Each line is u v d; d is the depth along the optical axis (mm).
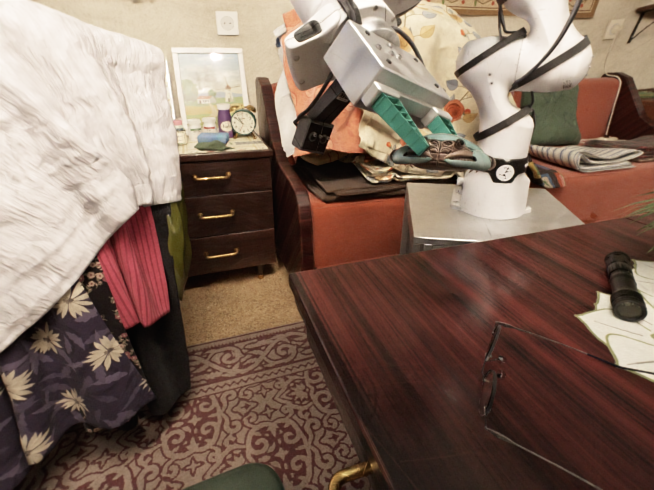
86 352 700
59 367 729
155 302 783
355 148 1168
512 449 276
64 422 770
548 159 1616
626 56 2233
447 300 443
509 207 886
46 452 736
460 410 306
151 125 753
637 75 2319
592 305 437
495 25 1884
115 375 742
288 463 872
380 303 435
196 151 1276
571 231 622
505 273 500
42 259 618
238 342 1235
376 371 343
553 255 546
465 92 1151
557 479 259
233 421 971
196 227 1359
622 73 2125
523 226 857
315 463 873
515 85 796
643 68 2311
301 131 482
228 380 1092
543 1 711
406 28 1054
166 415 984
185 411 996
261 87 1486
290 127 1192
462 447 277
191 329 1301
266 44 1578
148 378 849
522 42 798
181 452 893
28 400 690
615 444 285
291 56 412
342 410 357
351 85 366
